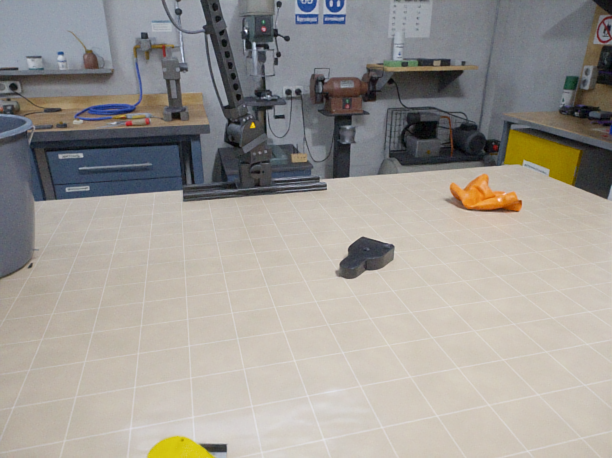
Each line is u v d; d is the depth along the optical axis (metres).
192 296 0.833
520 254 0.987
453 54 3.238
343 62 3.083
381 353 0.687
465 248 1.013
